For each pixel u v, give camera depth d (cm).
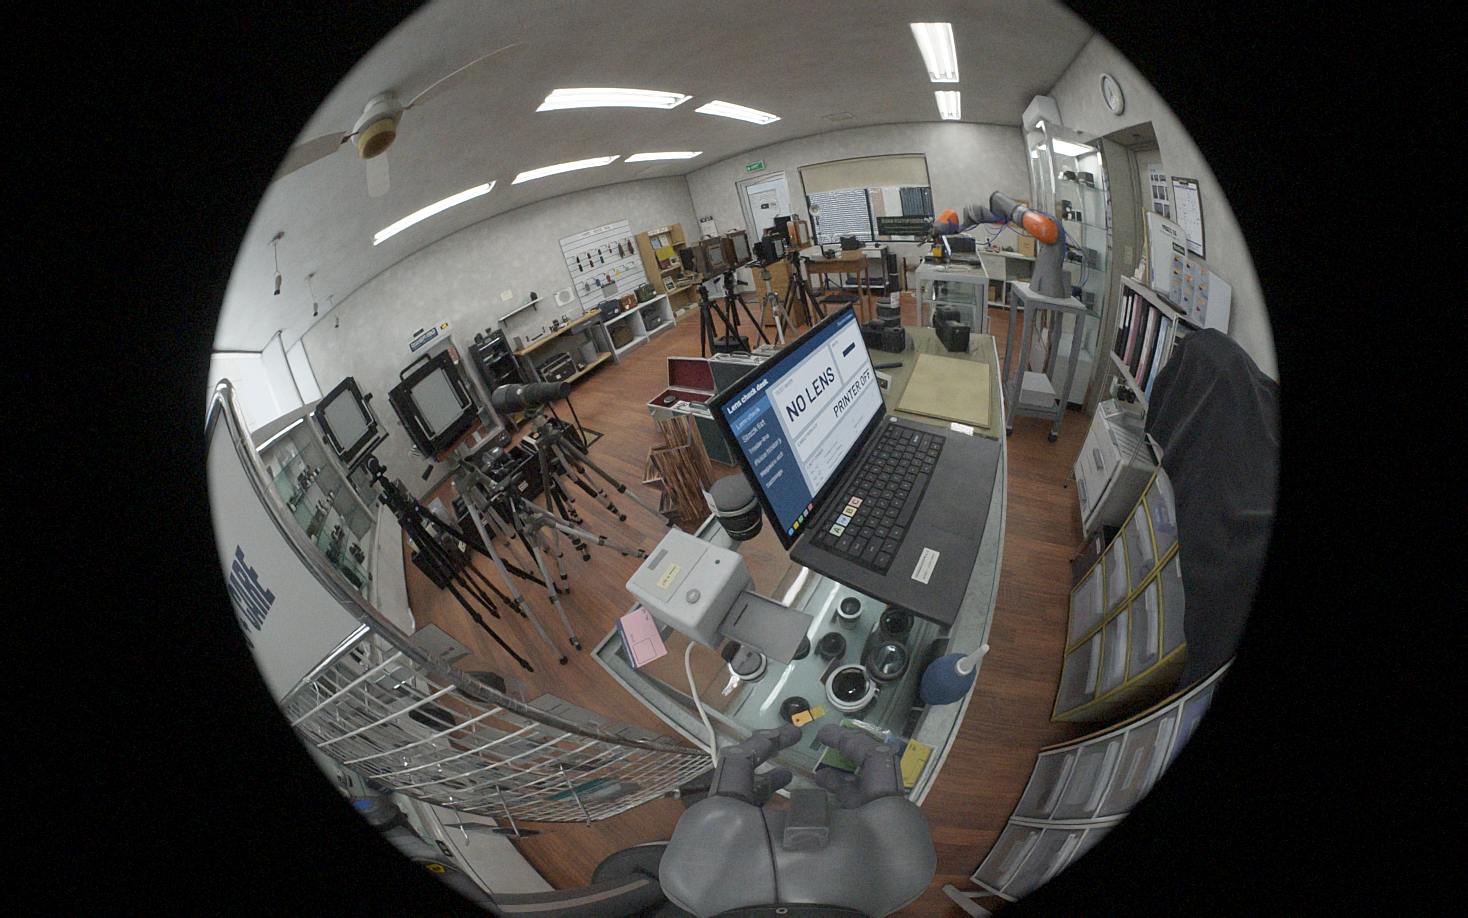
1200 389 22.0
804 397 44.9
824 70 142.2
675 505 173.2
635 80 120.4
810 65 134.0
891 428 58.9
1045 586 94.0
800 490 44.5
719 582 34.7
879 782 9.2
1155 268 39.0
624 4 42.5
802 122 285.5
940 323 84.3
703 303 230.9
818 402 47.0
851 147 336.9
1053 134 71.6
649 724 93.7
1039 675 67.5
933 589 33.6
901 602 33.7
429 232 189.3
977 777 48.4
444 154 92.1
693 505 174.1
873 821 6.0
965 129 233.0
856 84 167.0
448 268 249.2
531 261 336.3
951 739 19.9
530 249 329.6
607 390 365.1
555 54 62.1
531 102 96.5
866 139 317.8
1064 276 107.2
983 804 37.8
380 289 183.1
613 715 97.1
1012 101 121.7
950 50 82.8
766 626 34.7
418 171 87.2
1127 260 83.6
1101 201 81.5
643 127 211.6
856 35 85.7
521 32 33.9
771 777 16.0
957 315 78.7
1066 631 74.3
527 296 346.6
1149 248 38.6
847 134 325.3
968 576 33.2
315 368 128.5
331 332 139.6
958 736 64.8
